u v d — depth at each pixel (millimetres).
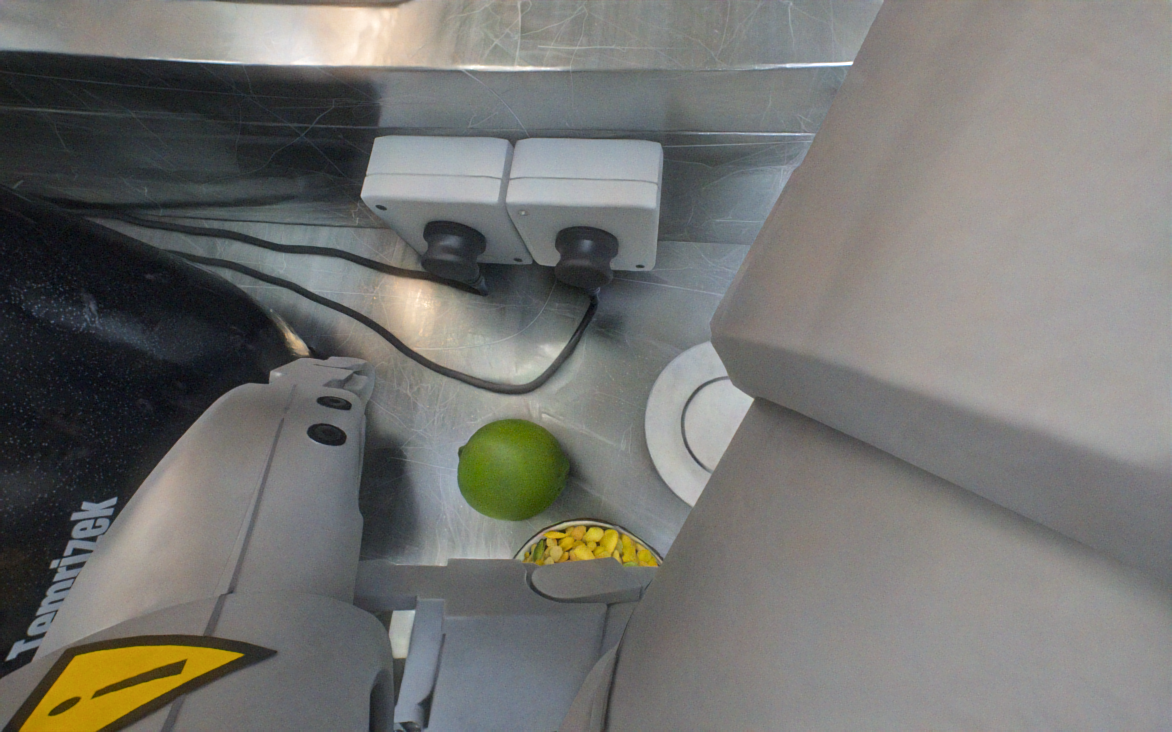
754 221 308
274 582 72
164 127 278
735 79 196
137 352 198
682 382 306
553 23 207
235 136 277
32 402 161
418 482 322
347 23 221
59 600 166
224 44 225
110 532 77
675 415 305
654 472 306
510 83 212
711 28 197
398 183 246
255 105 248
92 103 266
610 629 107
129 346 196
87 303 190
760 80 196
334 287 369
